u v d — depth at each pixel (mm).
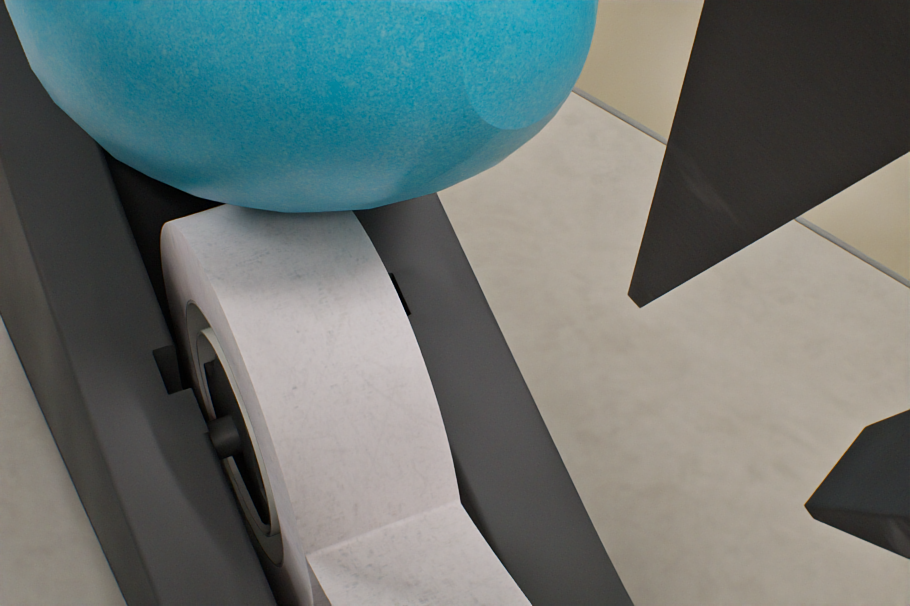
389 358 185
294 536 187
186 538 194
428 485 187
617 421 255
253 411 186
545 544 199
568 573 197
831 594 236
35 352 217
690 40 1440
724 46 97
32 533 240
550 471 203
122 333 204
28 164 211
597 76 1407
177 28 162
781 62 94
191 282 200
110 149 186
